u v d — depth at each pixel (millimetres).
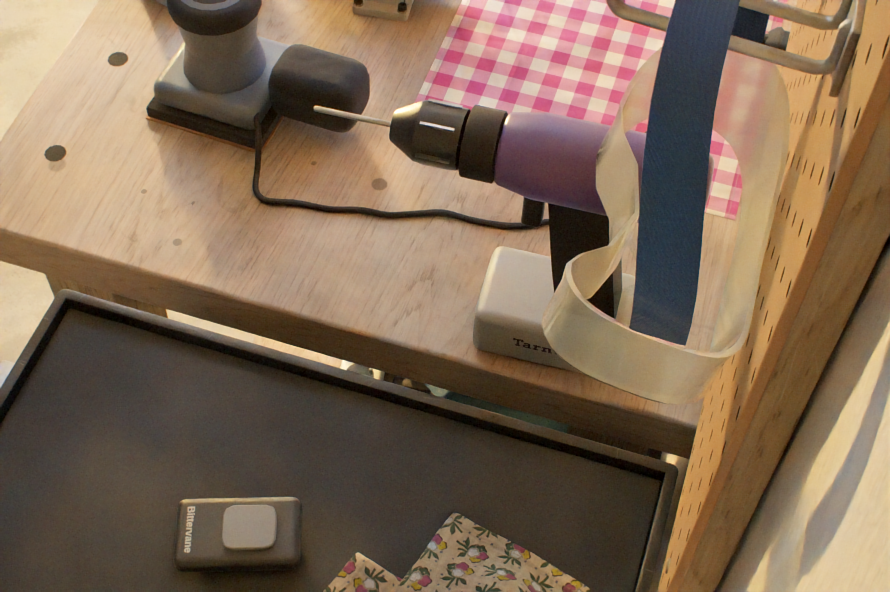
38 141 1103
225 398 893
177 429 877
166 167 1090
